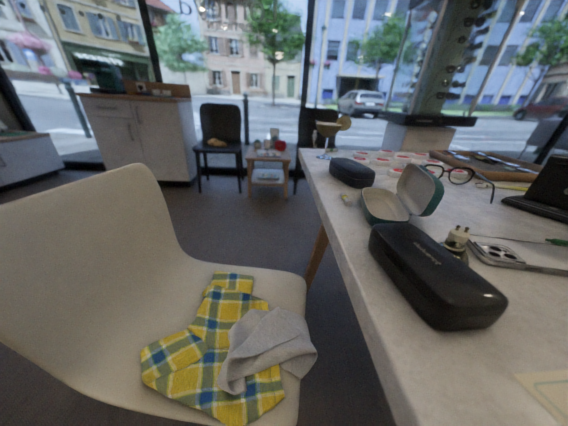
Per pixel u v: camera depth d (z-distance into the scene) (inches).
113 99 81.44
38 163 96.98
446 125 75.88
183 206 83.99
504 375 7.91
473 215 18.97
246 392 16.95
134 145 89.21
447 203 21.01
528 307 10.58
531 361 8.41
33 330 14.51
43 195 16.29
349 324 43.15
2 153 85.43
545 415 7.05
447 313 8.48
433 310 8.90
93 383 16.70
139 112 83.61
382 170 29.93
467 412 6.92
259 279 27.67
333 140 101.52
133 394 16.72
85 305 17.92
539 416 7.01
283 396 16.87
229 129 100.25
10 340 13.48
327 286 51.65
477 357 8.38
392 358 8.17
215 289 23.75
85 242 18.46
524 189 24.79
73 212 17.87
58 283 16.25
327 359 37.20
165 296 24.26
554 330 9.61
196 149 87.40
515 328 9.56
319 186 23.49
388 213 18.34
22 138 91.33
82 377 16.56
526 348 8.82
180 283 26.11
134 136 87.59
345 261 13.36
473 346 8.73
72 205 17.86
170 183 100.12
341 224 16.65
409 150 82.52
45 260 15.69
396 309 10.07
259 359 18.34
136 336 20.24
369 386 34.03
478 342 8.89
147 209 24.08
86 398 31.68
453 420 6.73
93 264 18.91
